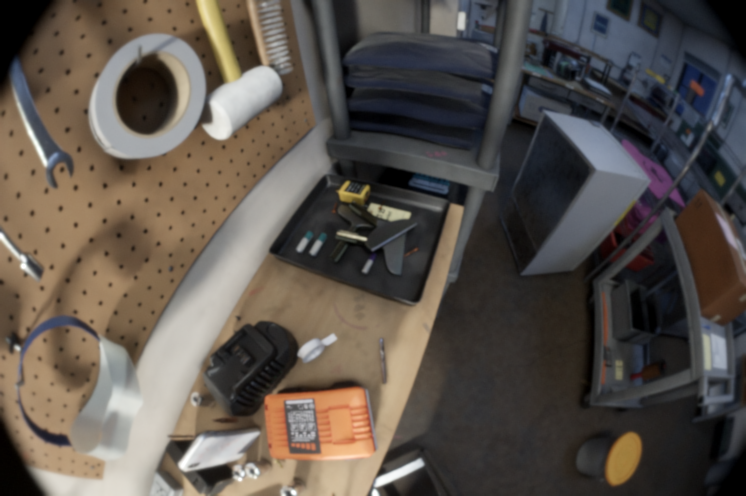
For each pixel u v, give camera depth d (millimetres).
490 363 1135
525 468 793
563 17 3275
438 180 916
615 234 1273
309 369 354
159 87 155
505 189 1830
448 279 838
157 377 253
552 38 1640
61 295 100
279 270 457
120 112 126
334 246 479
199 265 319
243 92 208
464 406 1027
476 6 2744
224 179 299
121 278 178
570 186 866
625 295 952
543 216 1109
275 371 313
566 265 1308
